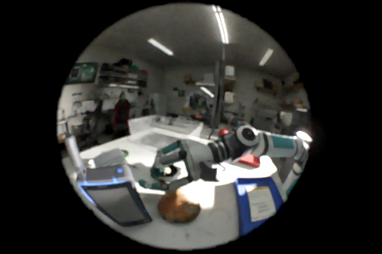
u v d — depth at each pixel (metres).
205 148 0.189
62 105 0.724
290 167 0.246
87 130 1.299
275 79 2.341
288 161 0.280
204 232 0.097
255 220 0.083
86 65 1.057
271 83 2.371
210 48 2.157
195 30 1.349
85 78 1.237
